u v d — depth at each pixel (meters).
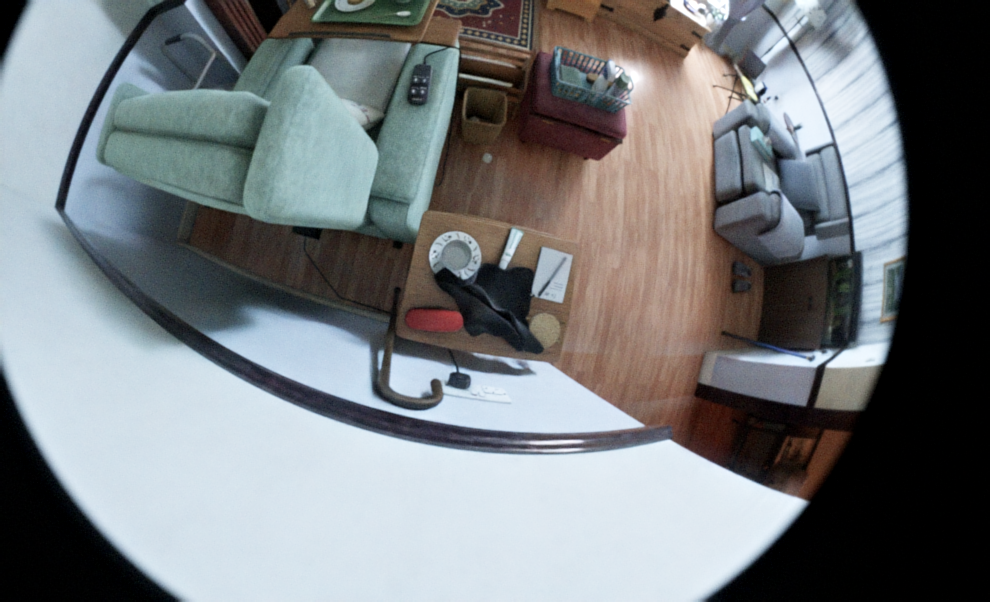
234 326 0.512
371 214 0.785
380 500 0.174
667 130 1.553
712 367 1.088
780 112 1.292
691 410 1.112
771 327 1.067
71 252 0.270
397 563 0.096
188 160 0.282
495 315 0.748
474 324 0.747
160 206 1.067
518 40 1.665
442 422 0.382
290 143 0.294
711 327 1.244
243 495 0.114
